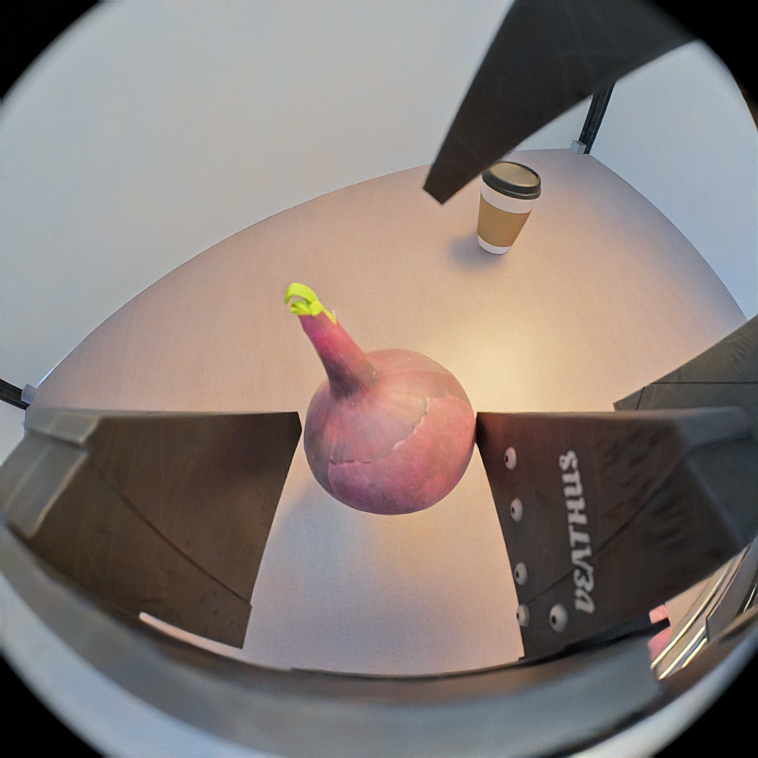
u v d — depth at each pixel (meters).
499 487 0.083
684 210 0.309
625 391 0.241
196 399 0.274
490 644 0.167
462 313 0.288
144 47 0.091
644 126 0.275
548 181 0.388
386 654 0.172
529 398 0.249
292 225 0.365
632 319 0.272
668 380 0.062
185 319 0.318
